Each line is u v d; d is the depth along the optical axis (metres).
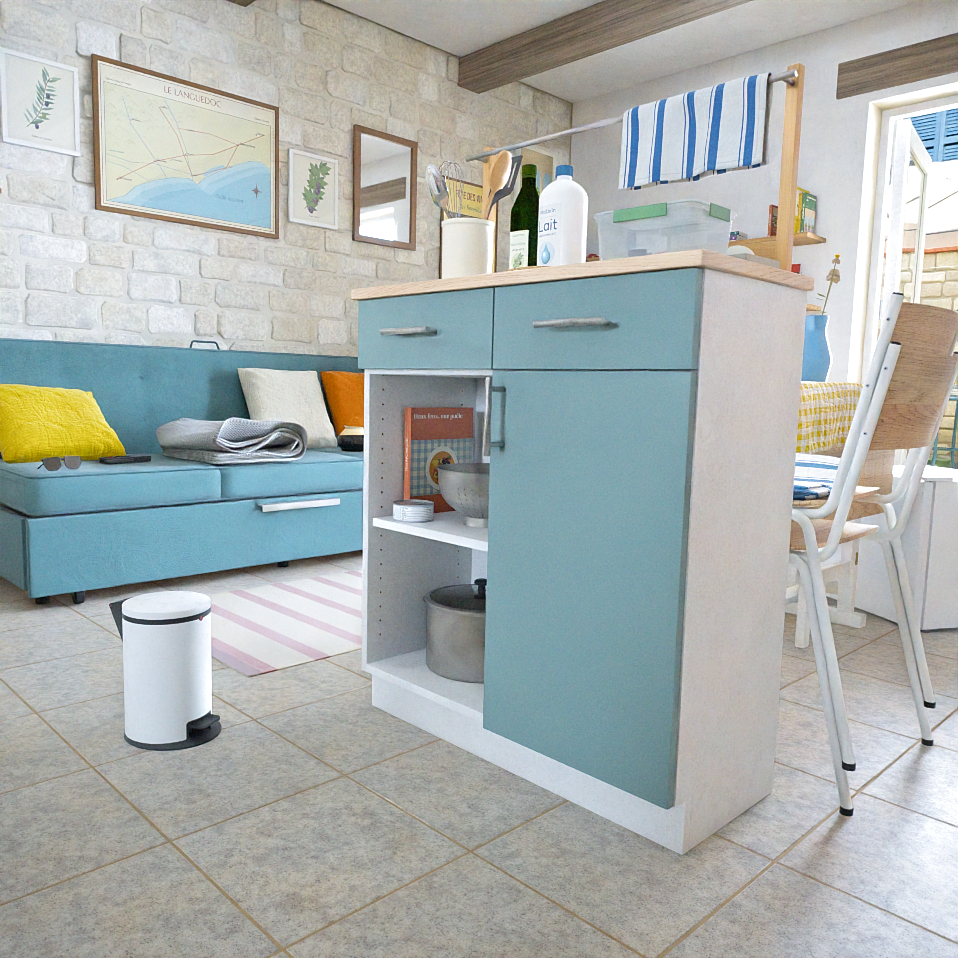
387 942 1.065
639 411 1.230
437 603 1.734
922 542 2.484
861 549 2.725
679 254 1.154
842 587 2.592
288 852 1.263
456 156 4.626
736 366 1.248
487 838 1.316
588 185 5.208
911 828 1.379
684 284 1.163
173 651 1.596
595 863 1.254
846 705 1.921
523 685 1.438
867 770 1.589
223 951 1.040
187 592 1.718
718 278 1.187
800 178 4.239
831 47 4.088
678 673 1.221
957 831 1.373
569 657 1.358
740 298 1.236
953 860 1.286
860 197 4.032
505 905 1.147
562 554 1.356
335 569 3.199
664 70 4.685
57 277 3.242
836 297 4.144
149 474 2.712
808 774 1.569
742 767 1.398
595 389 1.287
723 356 1.218
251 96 3.738
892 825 1.387
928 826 1.387
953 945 1.086
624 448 1.254
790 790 1.501
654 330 1.203
